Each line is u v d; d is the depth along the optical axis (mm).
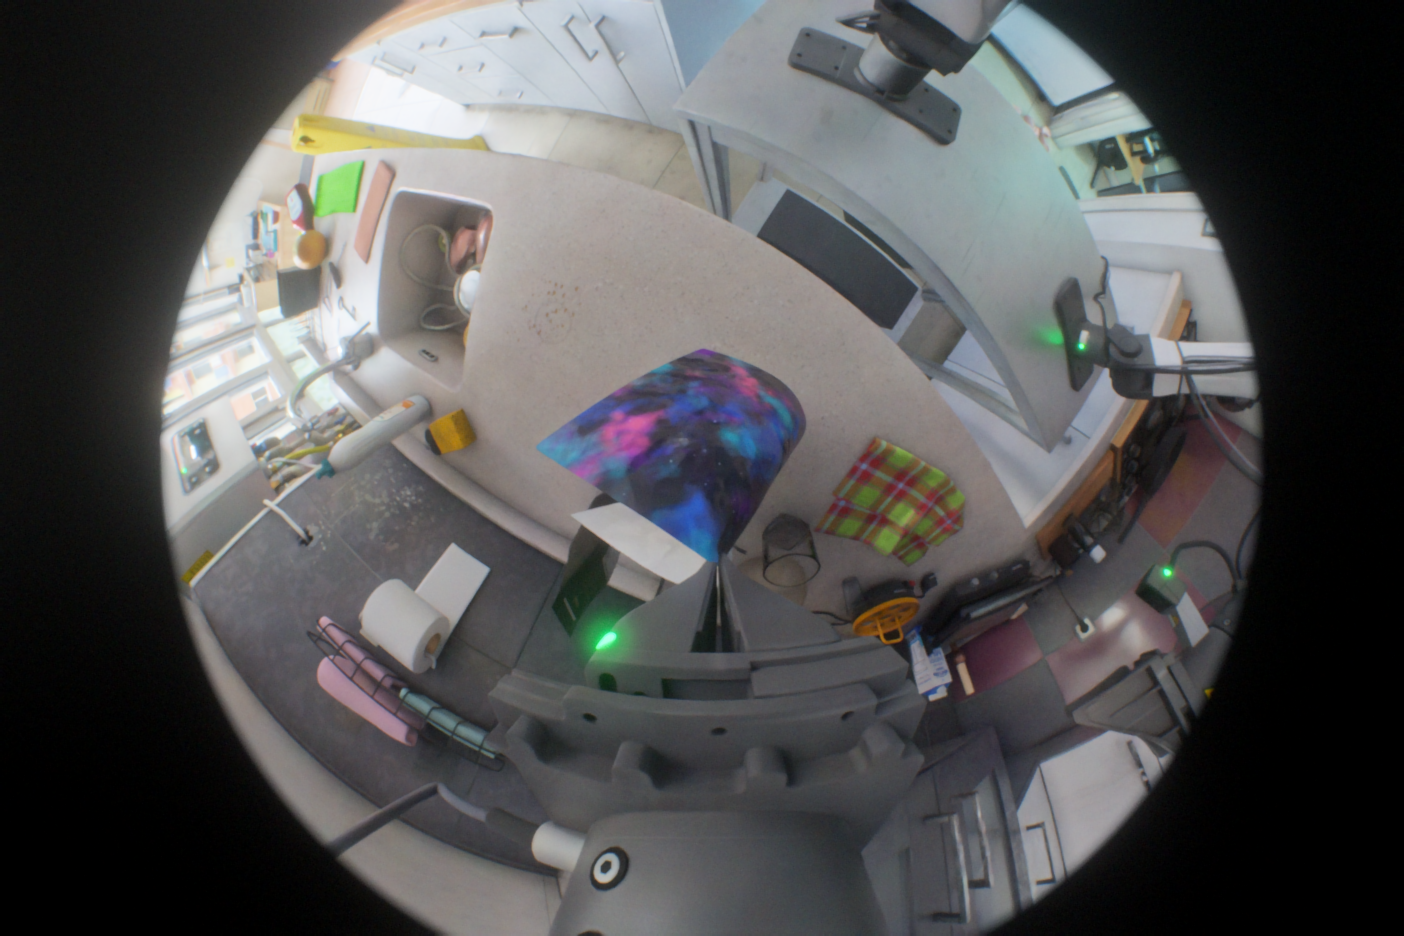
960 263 189
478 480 458
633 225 234
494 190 189
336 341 276
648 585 536
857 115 120
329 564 159
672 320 294
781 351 303
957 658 533
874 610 473
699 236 241
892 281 719
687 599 72
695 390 209
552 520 489
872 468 371
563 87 335
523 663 304
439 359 371
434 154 126
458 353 412
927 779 127
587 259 255
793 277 257
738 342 302
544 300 281
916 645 636
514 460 419
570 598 292
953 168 127
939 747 242
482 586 353
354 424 453
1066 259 126
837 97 111
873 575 513
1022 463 513
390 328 308
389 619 160
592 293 278
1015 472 529
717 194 362
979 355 778
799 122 138
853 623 515
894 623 524
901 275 700
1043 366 220
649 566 156
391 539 278
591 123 580
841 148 149
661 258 256
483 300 275
